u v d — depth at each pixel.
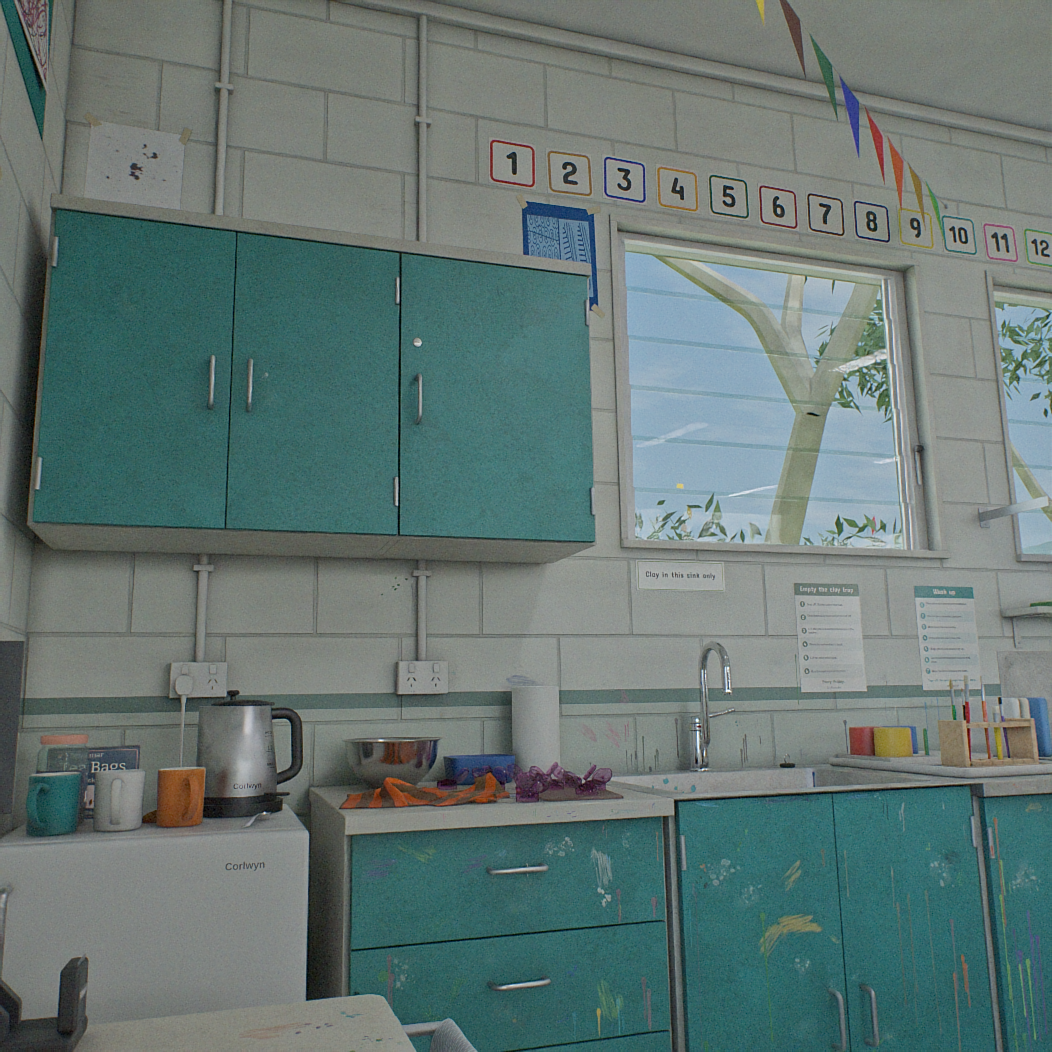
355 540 2.016
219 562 2.185
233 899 1.516
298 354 1.977
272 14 2.463
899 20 2.688
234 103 2.389
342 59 2.502
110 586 2.106
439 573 2.340
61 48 2.163
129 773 1.614
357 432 1.987
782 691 2.576
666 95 2.803
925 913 1.908
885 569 2.748
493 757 2.145
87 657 2.067
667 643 2.496
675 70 2.823
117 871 1.473
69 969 0.919
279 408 1.946
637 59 2.771
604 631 2.447
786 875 1.829
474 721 2.303
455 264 2.123
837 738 2.603
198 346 1.917
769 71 2.897
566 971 1.669
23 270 1.857
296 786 2.152
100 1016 1.432
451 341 2.088
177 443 1.872
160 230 1.934
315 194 2.413
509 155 2.604
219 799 1.775
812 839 1.860
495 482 2.062
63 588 2.076
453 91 2.587
